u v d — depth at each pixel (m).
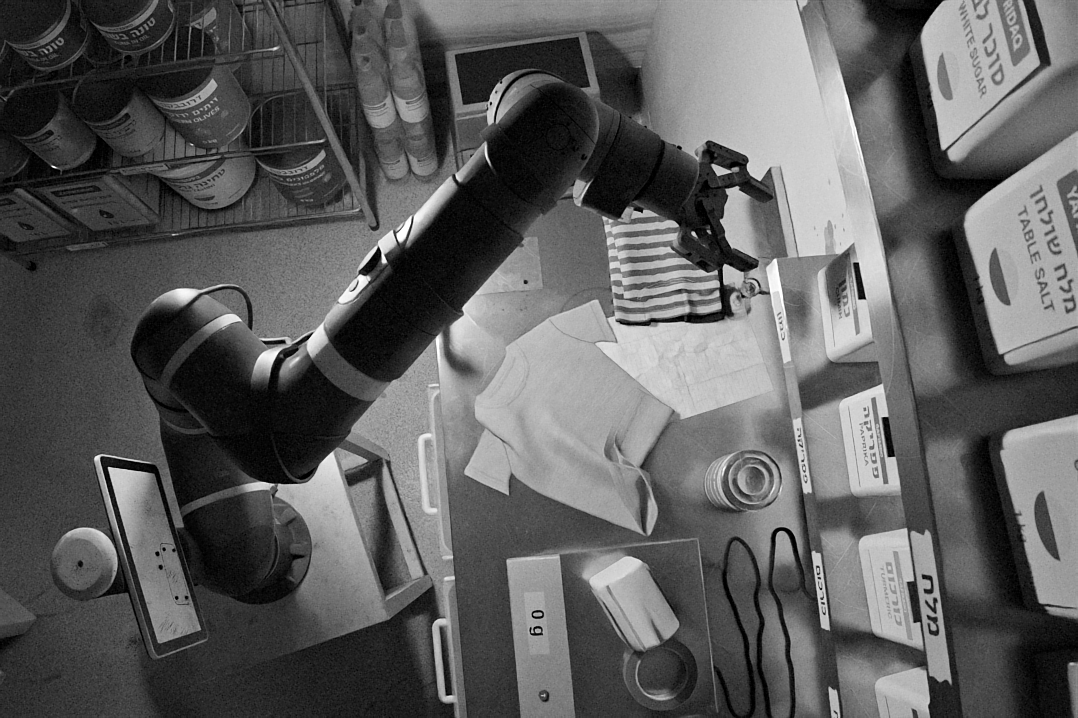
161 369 0.711
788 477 1.273
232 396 0.702
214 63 1.549
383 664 2.062
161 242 2.330
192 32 1.571
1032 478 0.362
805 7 0.494
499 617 1.230
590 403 1.298
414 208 2.344
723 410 1.299
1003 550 0.395
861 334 0.751
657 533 1.256
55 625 2.083
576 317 1.330
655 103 2.205
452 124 2.198
